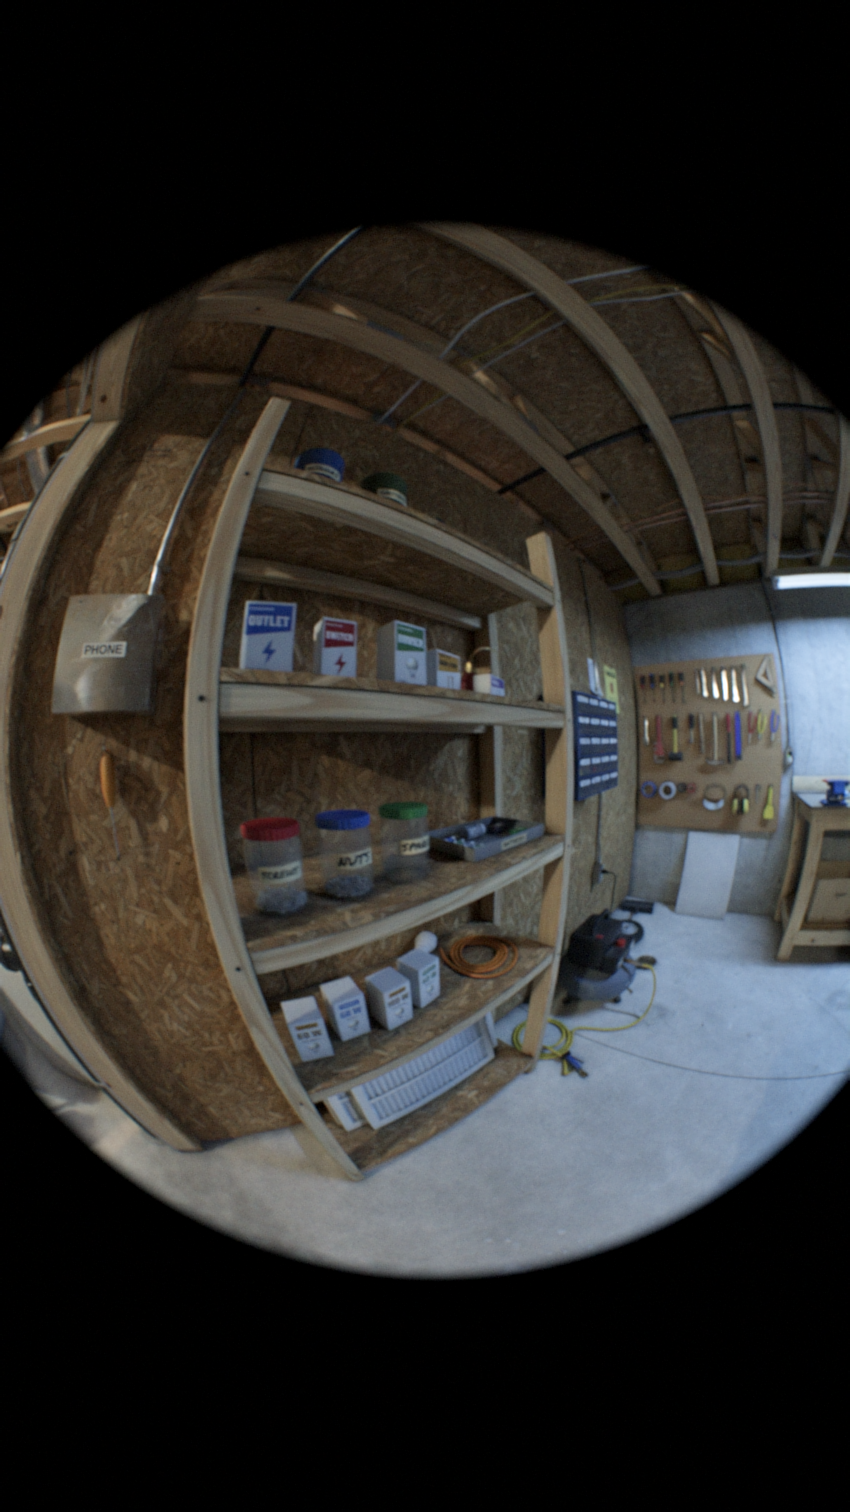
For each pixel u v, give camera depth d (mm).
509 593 784
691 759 1804
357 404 815
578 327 246
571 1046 878
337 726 660
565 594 1447
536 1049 774
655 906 1898
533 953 756
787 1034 341
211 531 485
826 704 974
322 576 627
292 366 523
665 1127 311
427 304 308
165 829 459
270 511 398
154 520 390
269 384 567
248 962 298
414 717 474
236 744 561
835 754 927
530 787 1180
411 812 526
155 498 375
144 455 311
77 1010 192
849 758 825
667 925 1611
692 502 885
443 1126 505
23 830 225
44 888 247
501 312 329
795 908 812
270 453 534
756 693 1401
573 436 968
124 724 409
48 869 264
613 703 1391
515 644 1137
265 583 583
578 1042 892
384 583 720
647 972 1227
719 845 1606
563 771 773
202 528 470
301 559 568
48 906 244
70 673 276
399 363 463
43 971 163
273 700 344
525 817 1160
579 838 1473
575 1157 334
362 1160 349
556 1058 830
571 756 781
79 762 342
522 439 795
